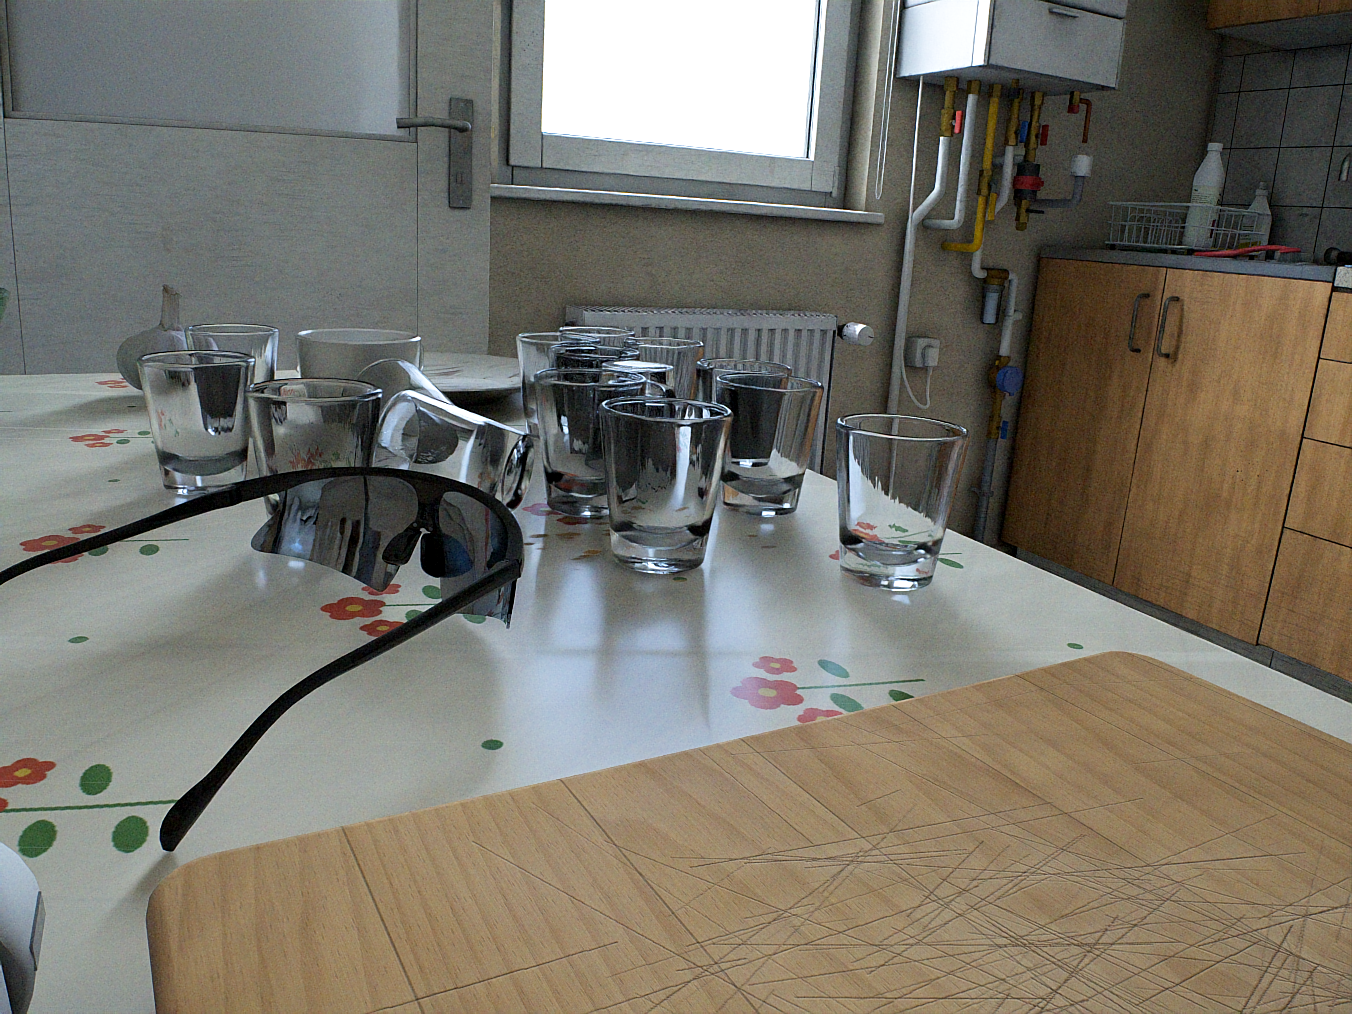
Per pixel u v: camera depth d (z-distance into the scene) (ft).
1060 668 0.873
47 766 0.753
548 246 6.819
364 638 1.027
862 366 8.182
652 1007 0.463
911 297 8.209
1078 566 8.455
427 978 0.472
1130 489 7.920
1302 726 0.784
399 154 5.696
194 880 0.528
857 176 7.846
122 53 5.068
